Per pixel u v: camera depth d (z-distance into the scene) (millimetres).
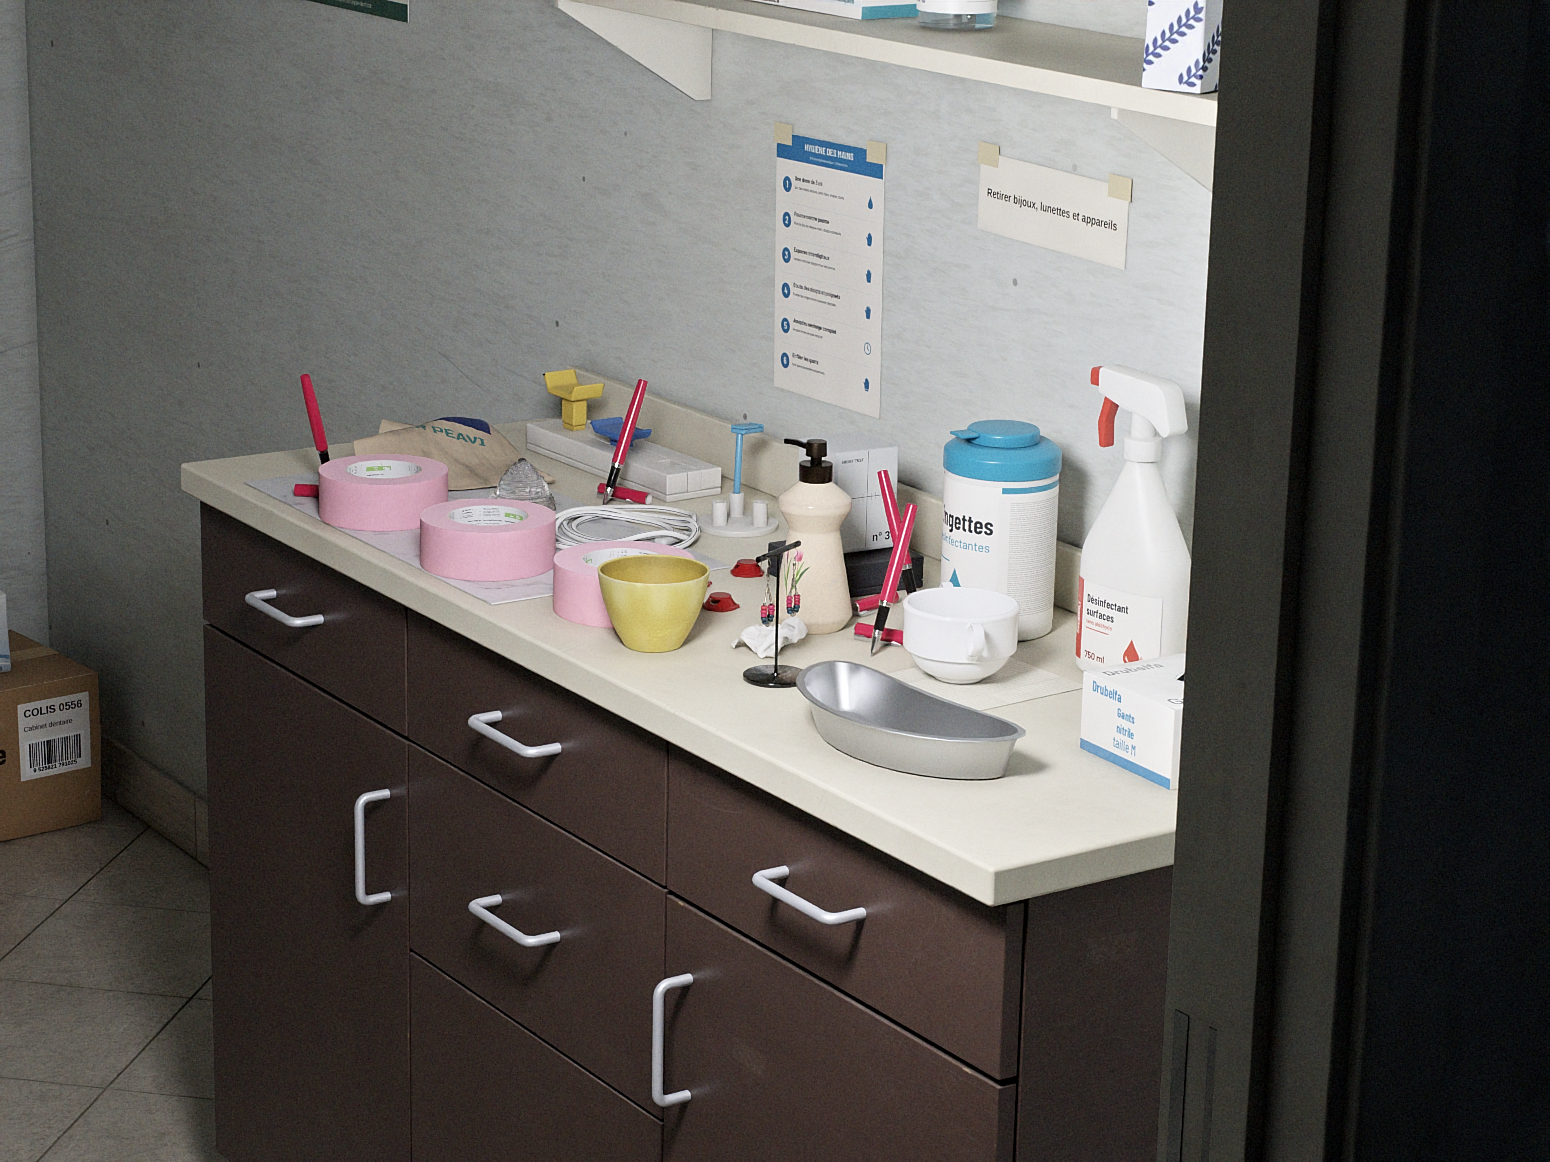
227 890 3760
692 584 2994
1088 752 2779
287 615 3457
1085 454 3155
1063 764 2748
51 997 4524
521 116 3948
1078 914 2578
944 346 3317
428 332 4214
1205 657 1765
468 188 4078
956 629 2904
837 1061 2761
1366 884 1703
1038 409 3205
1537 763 1768
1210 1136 1797
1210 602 1756
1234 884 1752
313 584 3469
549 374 3736
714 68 3593
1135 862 2593
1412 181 1610
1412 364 1628
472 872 3258
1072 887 2563
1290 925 1738
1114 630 2946
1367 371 1636
